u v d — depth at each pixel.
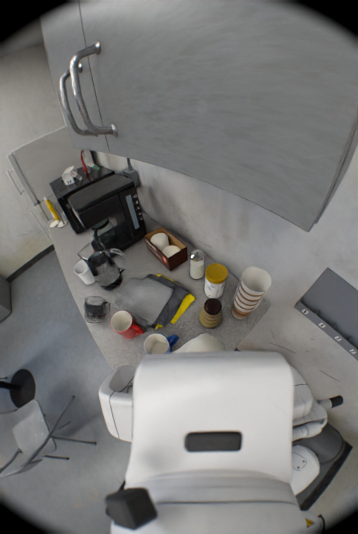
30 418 0.673
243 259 0.679
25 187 0.928
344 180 0.251
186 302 0.672
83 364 1.339
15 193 1.486
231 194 0.533
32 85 0.839
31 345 1.422
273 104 0.065
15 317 1.627
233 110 0.085
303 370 0.738
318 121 0.055
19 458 0.670
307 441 0.569
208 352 0.069
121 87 0.131
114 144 0.226
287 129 0.071
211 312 0.546
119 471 0.786
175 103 0.109
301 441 0.584
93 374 1.288
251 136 0.090
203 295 0.703
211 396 0.052
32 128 1.183
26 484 0.512
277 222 0.462
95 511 0.510
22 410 0.694
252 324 0.613
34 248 2.079
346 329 0.423
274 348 0.860
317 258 0.414
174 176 0.691
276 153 0.086
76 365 1.330
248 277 0.525
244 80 0.065
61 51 0.132
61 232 1.057
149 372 0.059
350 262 0.333
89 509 0.513
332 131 0.053
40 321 1.603
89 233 1.010
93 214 0.643
